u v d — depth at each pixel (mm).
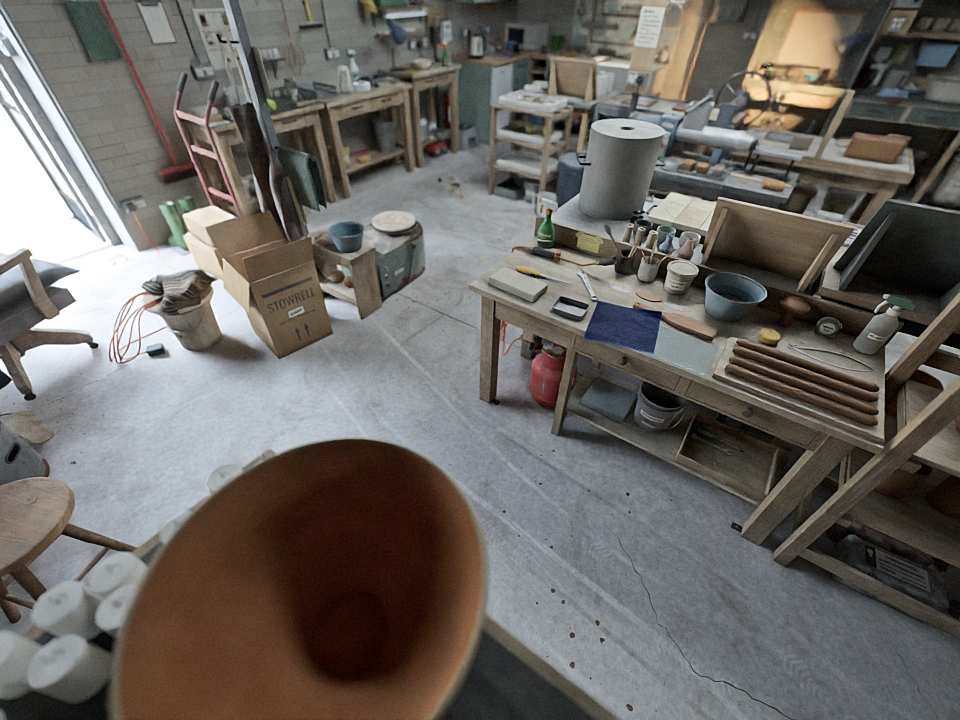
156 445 2136
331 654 840
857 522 1755
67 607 818
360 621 882
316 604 893
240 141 3389
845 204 3565
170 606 705
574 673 1482
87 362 2558
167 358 2596
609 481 2032
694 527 1875
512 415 2318
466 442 2181
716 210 1773
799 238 1684
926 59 4199
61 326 2797
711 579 1719
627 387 2266
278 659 794
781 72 4798
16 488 1438
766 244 1789
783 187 3052
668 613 1625
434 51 5169
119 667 602
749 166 3457
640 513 1917
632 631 1579
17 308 2202
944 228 1433
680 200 2308
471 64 5339
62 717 783
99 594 850
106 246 3560
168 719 609
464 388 2460
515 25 5843
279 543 879
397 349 2697
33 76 2746
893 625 1619
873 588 1585
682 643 1555
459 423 2271
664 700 1436
